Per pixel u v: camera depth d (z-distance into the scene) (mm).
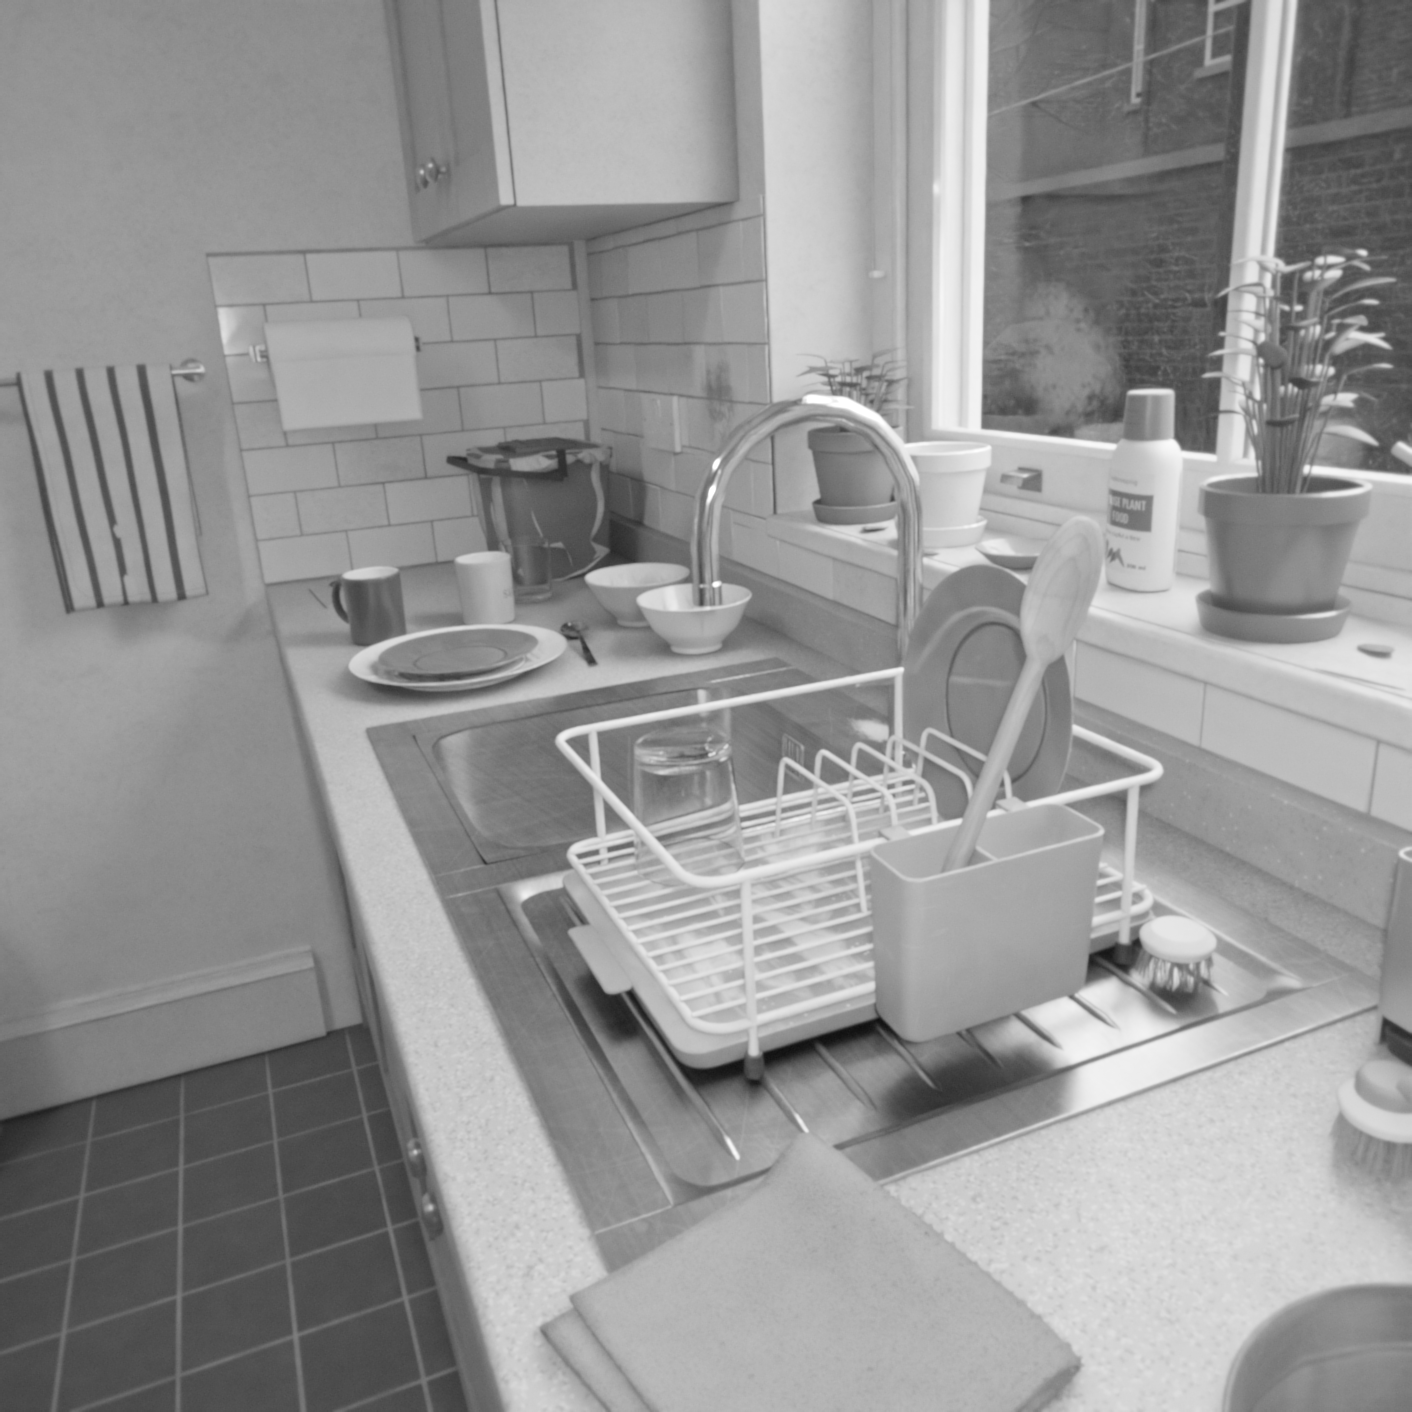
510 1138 628
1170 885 848
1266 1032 675
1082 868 650
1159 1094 633
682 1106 652
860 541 1376
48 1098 2154
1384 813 791
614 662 1488
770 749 1294
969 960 639
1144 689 985
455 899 888
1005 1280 519
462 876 924
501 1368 490
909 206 1478
